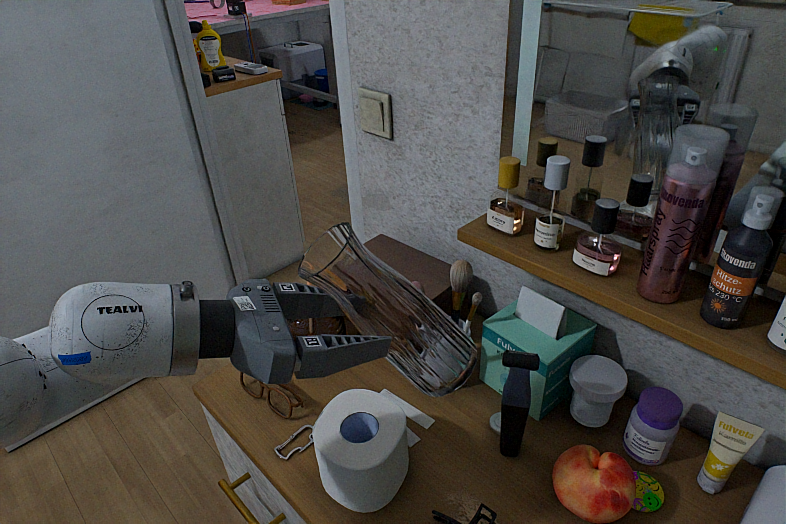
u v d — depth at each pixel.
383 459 0.610
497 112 0.760
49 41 1.324
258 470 0.748
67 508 1.484
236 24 3.201
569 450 0.635
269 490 0.752
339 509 0.655
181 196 1.743
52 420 0.424
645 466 0.686
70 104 1.412
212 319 0.435
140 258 1.722
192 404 1.799
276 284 0.522
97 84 1.441
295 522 0.718
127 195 1.615
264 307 0.468
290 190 2.341
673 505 0.639
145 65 1.510
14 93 1.312
